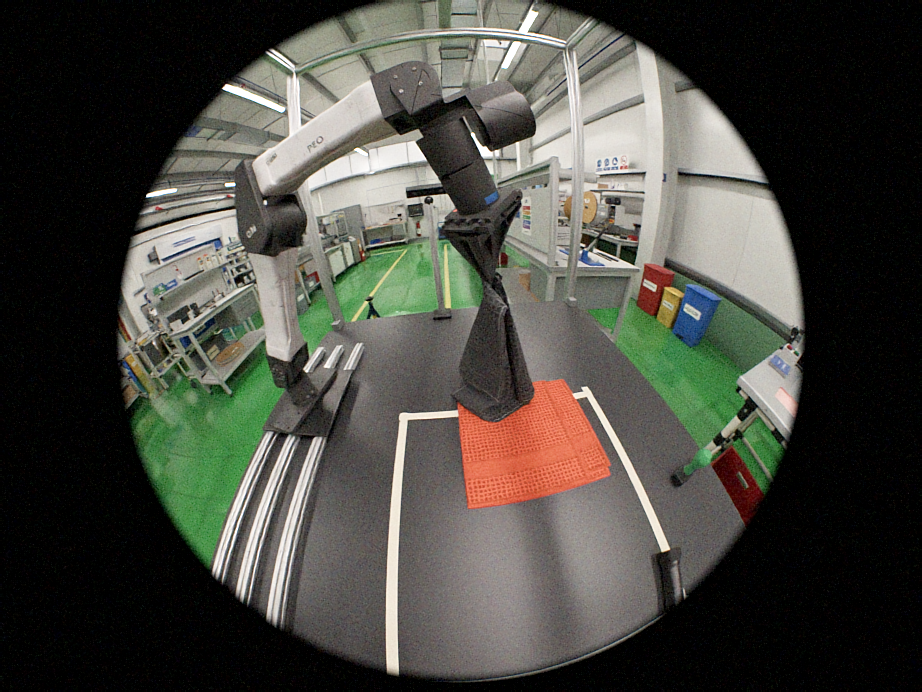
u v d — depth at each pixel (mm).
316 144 151
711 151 948
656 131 1328
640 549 150
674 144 1338
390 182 6976
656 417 325
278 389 1662
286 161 154
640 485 230
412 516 249
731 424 292
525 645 85
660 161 1510
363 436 371
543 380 452
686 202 1657
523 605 133
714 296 1323
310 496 258
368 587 153
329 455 331
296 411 374
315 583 140
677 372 1420
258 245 190
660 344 1783
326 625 91
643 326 2095
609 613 92
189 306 1215
